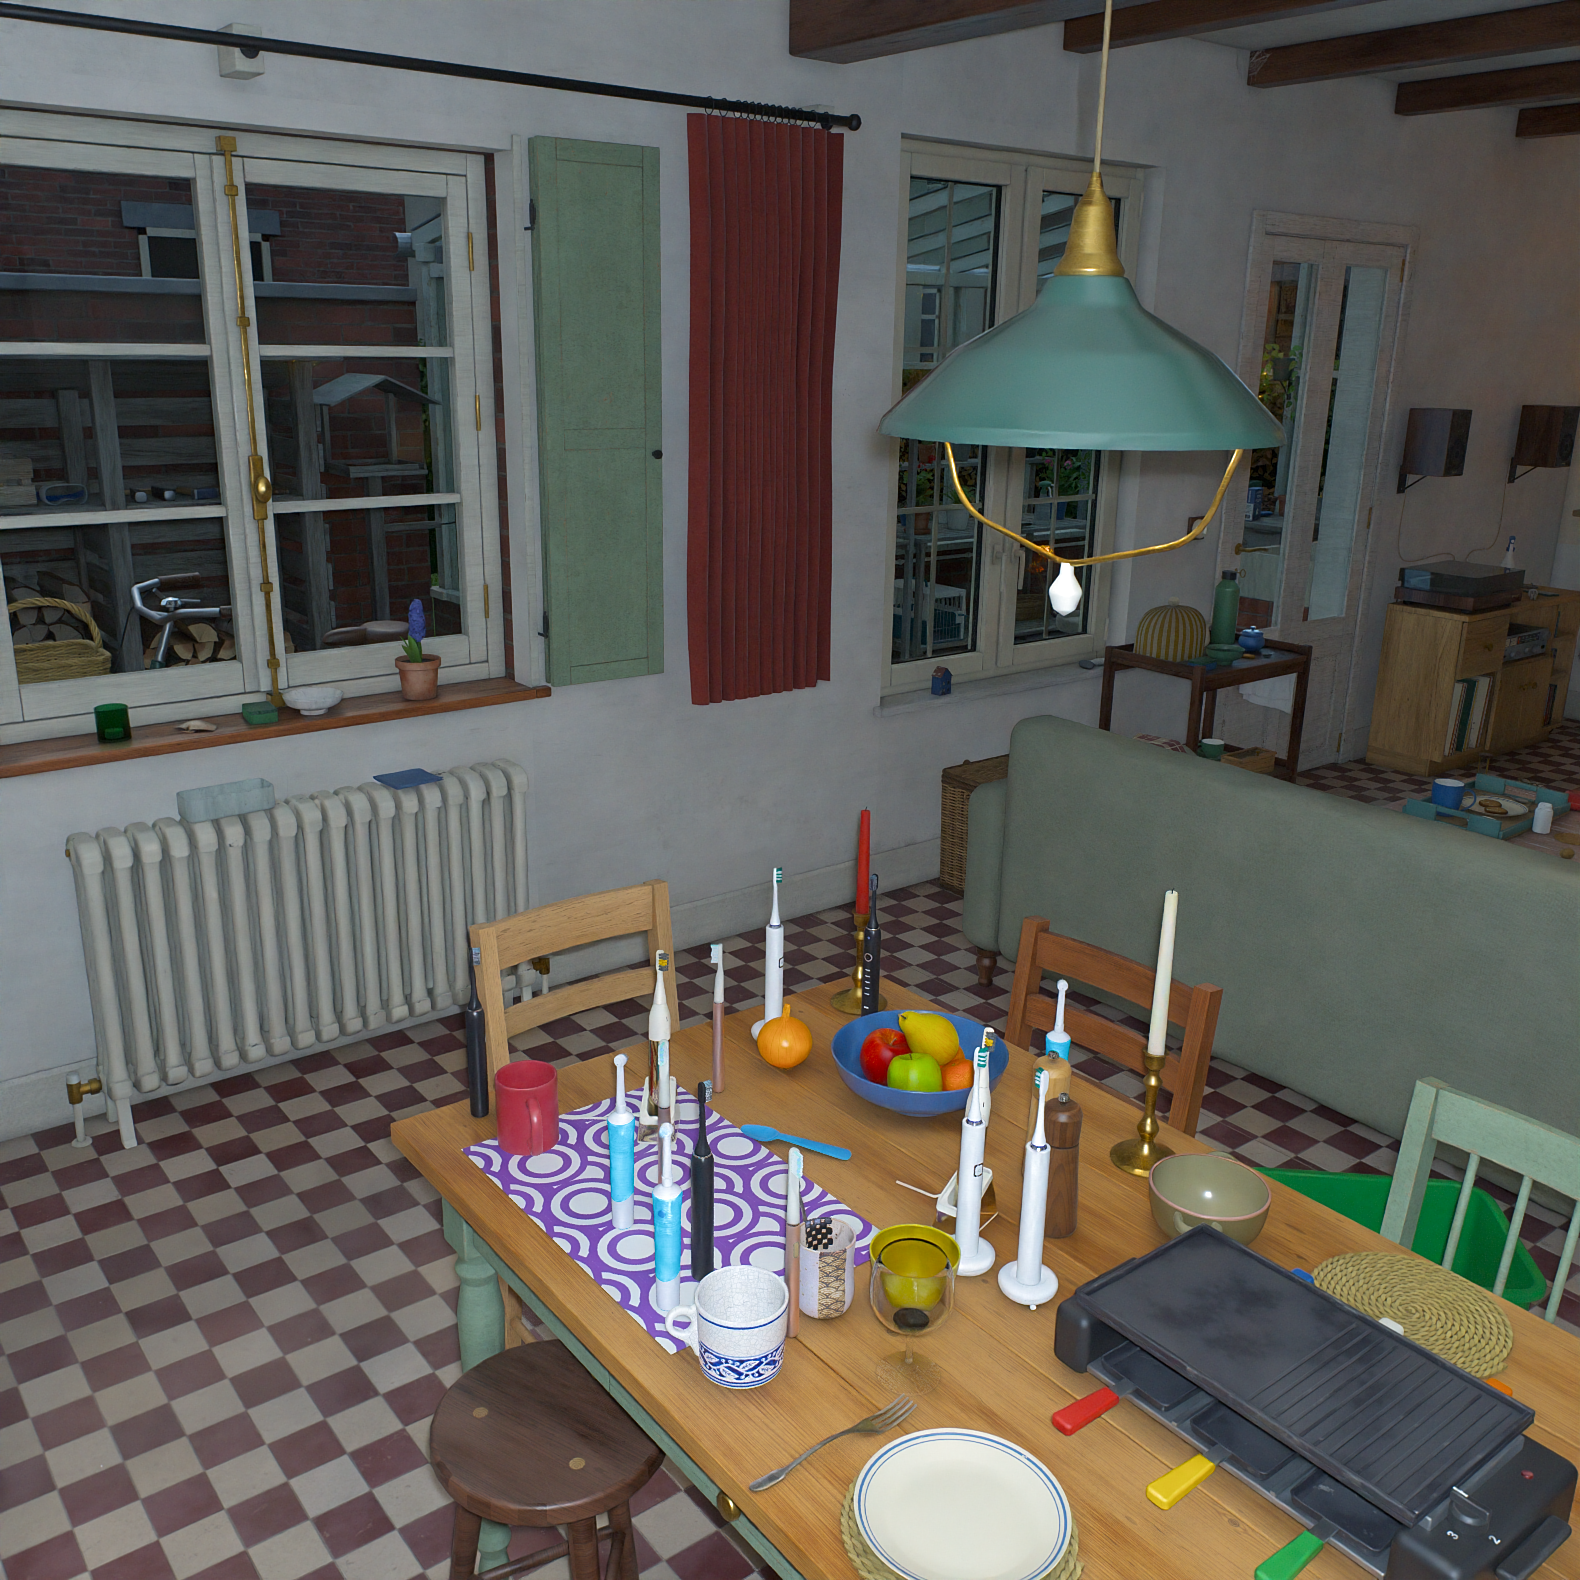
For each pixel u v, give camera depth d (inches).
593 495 148.47
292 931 134.95
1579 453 280.18
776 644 161.17
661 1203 61.06
